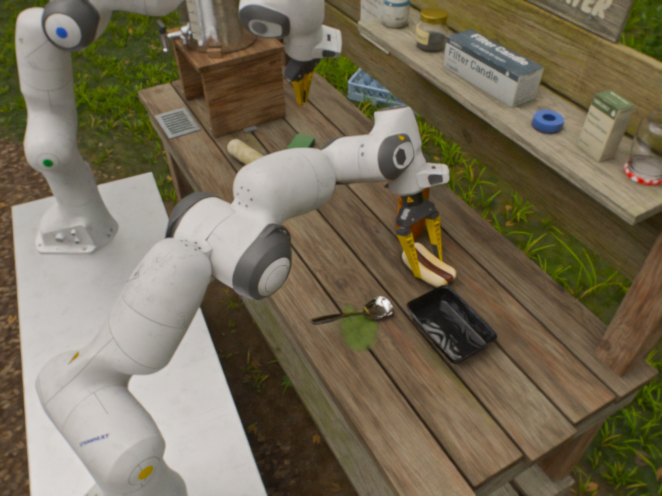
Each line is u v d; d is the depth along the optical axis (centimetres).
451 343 119.2
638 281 101.0
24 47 121.9
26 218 168.8
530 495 146.8
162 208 171.8
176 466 115.2
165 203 276.0
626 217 87.9
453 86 113.7
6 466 183.4
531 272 134.0
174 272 78.6
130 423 80.4
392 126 112.5
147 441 79.8
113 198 175.2
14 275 242.5
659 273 96.5
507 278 132.7
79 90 352.4
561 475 148.2
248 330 221.6
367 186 157.1
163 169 295.2
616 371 113.9
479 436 105.0
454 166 296.0
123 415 81.0
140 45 396.4
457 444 103.9
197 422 122.0
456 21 128.5
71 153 135.8
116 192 177.3
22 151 307.0
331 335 121.3
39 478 113.6
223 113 170.1
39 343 136.8
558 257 249.2
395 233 143.7
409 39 128.8
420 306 125.1
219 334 220.3
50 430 120.9
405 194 121.8
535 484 148.8
